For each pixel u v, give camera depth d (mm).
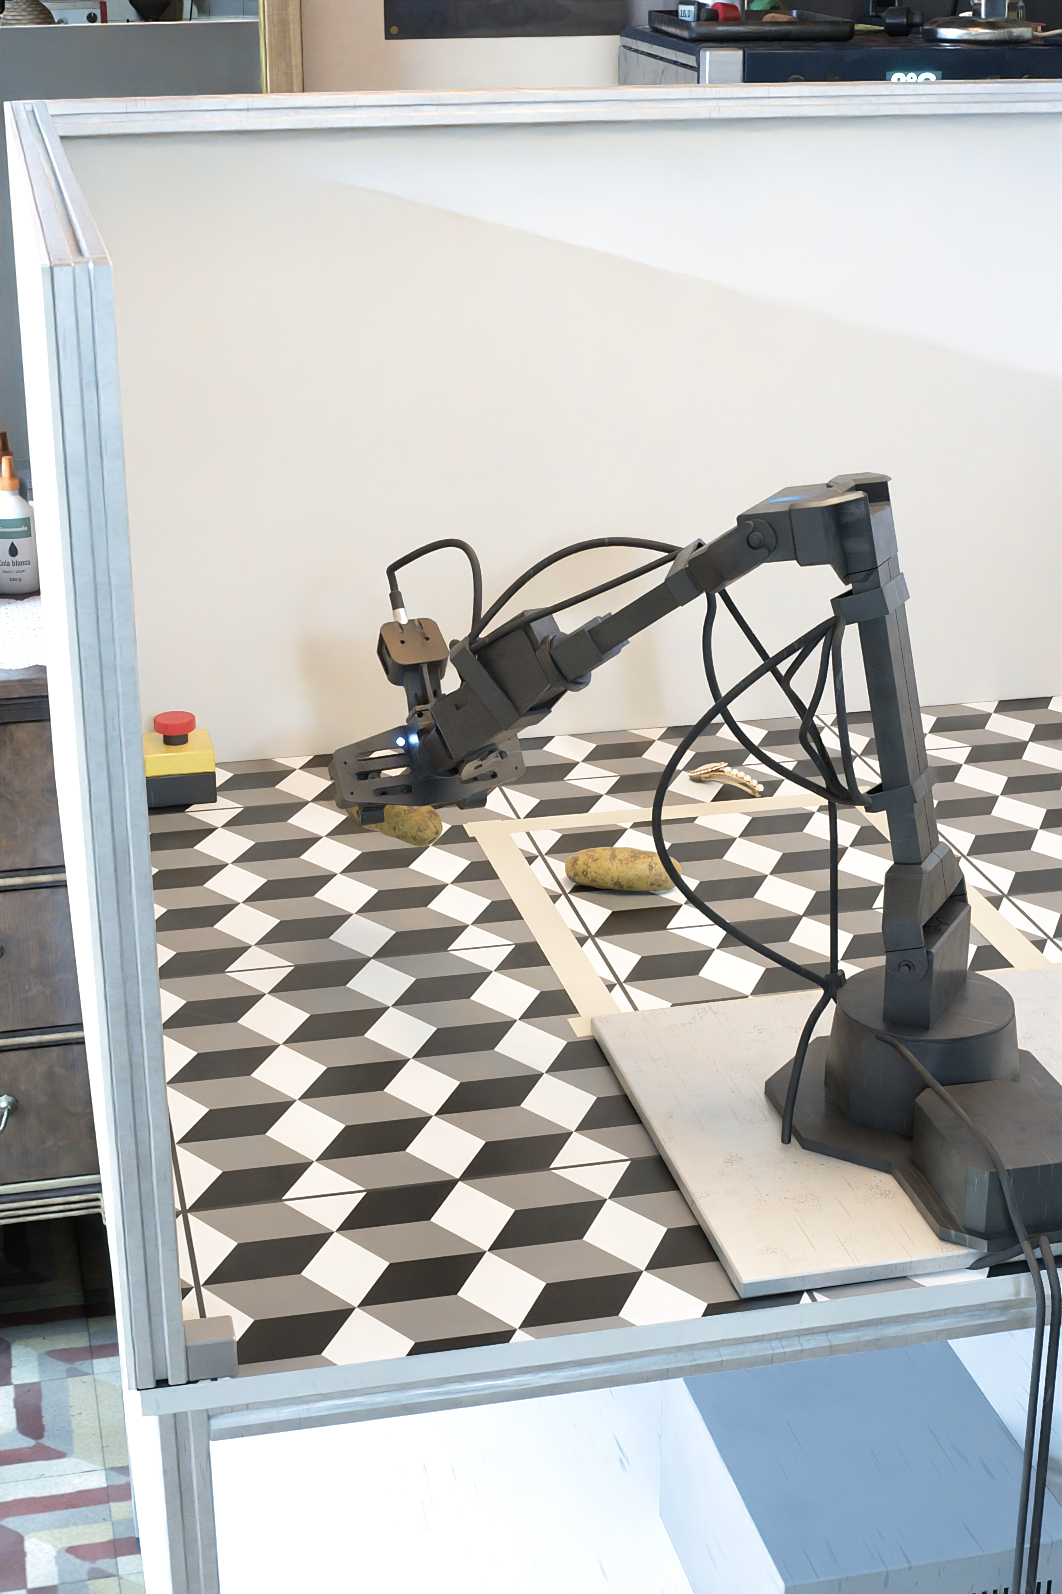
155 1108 1328
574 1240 1545
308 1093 1737
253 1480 2419
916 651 2533
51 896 2746
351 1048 1805
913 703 1600
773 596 2474
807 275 2362
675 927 2014
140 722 1249
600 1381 1472
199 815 2264
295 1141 1670
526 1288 1491
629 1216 1573
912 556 2494
